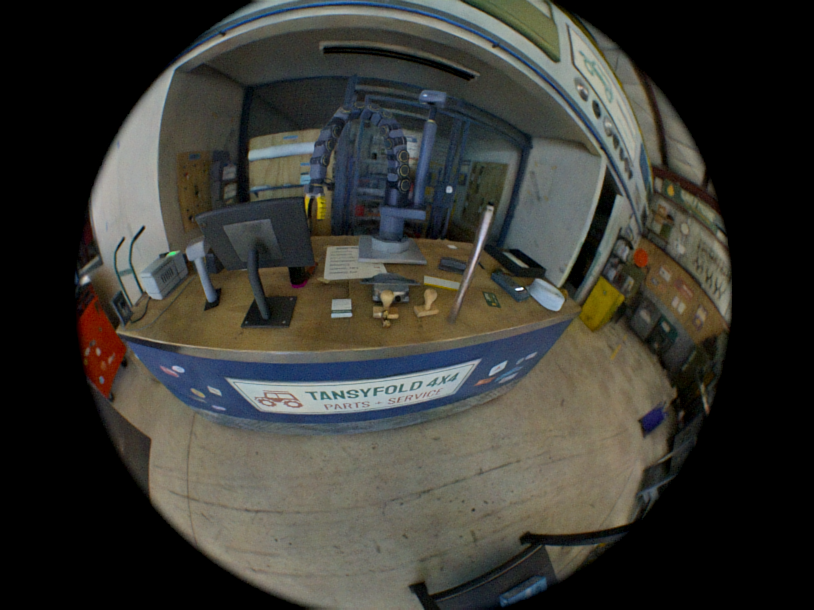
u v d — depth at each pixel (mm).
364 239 845
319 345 366
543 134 1345
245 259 344
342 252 741
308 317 425
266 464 592
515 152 1979
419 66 766
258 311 396
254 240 309
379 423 794
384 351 400
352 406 580
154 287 256
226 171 899
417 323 470
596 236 3803
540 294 636
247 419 558
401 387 558
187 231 674
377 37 392
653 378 1068
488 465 795
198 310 337
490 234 2875
